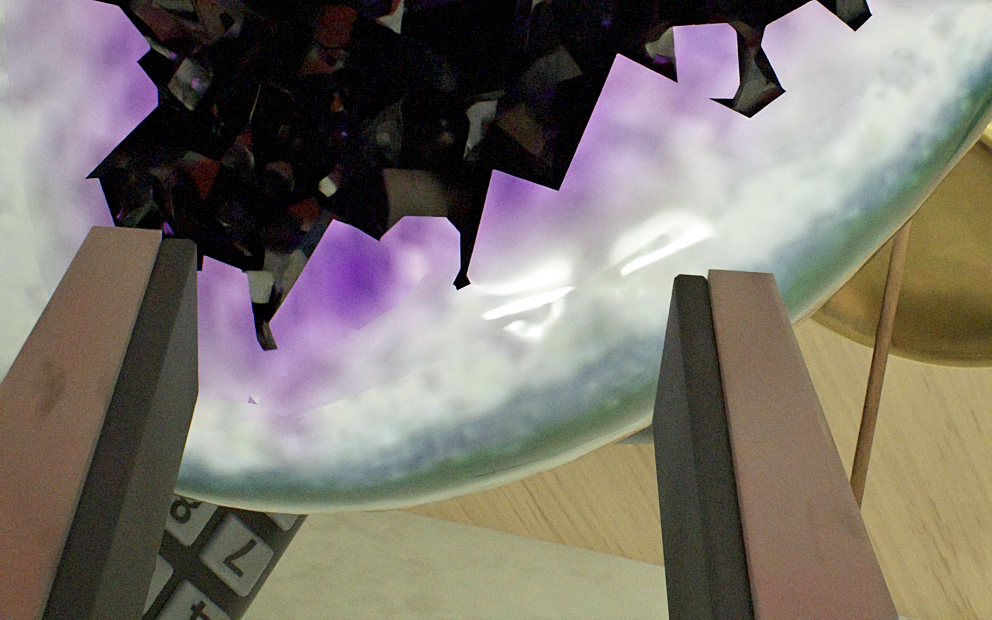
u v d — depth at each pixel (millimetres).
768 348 100
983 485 304
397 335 139
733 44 142
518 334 140
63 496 83
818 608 83
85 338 93
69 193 141
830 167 143
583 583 409
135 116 141
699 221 141
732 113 142
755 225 142
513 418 141
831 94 143
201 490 143
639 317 141
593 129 141
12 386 89
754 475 90
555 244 140
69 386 90
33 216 141
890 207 147
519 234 140
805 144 143
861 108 144
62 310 95
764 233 142
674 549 97
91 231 102
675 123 141
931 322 261
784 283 144
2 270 141
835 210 144
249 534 282
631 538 379
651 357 142
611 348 141
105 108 141
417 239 139
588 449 149
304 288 139
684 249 141
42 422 87
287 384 139
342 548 445
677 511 97
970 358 258
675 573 96
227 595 280
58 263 140
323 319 139
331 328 139
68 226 140
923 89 145
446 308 139
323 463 141
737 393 96
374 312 139
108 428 88
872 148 145
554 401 141
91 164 141
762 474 91
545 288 140
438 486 143
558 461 149
